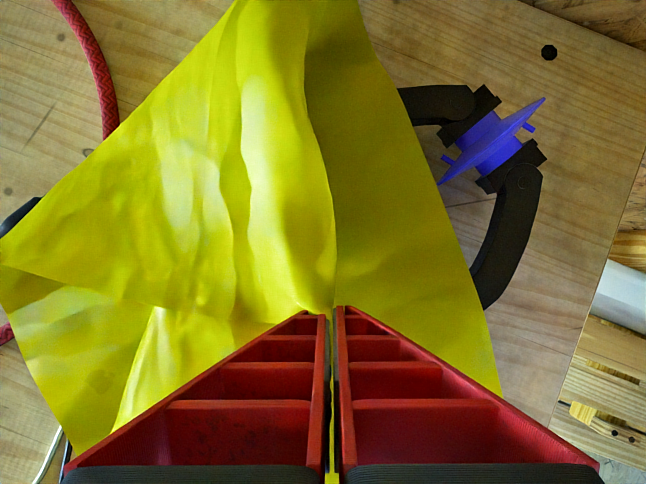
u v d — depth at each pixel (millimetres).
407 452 76
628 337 419
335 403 85
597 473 57
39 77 190
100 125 190
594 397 428
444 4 198
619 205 197
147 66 192
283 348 103
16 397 184
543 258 194
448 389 86
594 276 195
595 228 196
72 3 187
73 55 191
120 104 191
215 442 75
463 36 197
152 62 192
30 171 188
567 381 428
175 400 76
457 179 195
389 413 73
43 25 191
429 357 92
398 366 88
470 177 195
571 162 197
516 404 191
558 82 198
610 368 437
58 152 189
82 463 59
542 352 193
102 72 184
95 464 61
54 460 183
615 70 199
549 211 195
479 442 75
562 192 196
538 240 195
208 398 85
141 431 69
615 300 427
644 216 399
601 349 417
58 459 183
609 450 775
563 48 199
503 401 74
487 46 198
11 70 190
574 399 427
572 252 195
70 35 191
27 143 189
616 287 425
